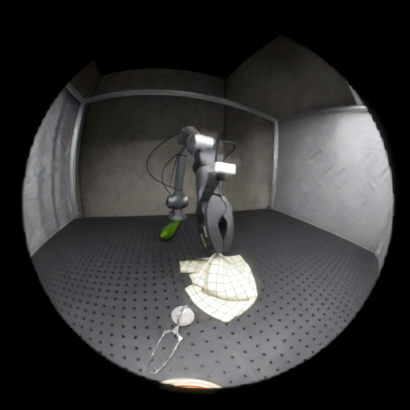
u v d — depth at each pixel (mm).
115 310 165
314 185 703
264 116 858
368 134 231
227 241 284
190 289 266
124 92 498
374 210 279
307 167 739
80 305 126
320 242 478
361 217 369
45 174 260
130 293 227
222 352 117
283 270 336
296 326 141
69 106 283
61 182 416
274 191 1054
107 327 115
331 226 577
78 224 499
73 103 306
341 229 504
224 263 307
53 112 173
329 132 509
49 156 265
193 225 680
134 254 384
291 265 354
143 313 184
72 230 422
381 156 183
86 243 367
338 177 515
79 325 76
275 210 1054
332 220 571
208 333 161
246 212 960
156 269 334
